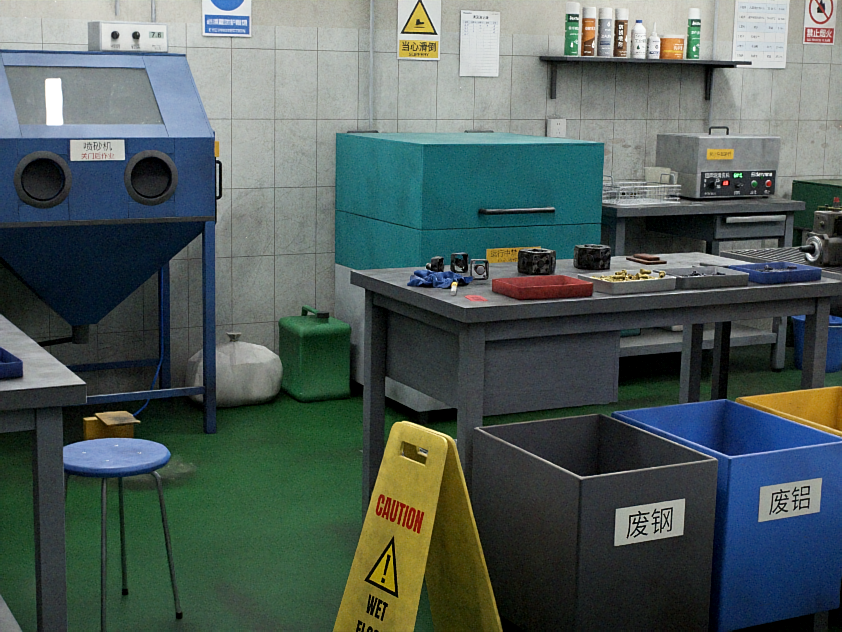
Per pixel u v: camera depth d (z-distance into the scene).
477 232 5.715
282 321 6.227
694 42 6.879
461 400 3.700
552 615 3.347
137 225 5.286
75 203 5.160
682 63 6.996
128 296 6.001
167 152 5.288
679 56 6.847
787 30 7.410
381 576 3.293
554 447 3.754
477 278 4.088
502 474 3.515
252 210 6.197
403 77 6.429
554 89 6.787
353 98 6.332
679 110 7.178
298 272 6.348
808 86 7.547
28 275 5.243
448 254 5.669
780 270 4.258
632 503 3.283
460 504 3.282
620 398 6.303
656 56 6.784
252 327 6.289
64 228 5.162
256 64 6.094
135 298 6.017
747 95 7.365
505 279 3.875
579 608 3.262
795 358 7.021
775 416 3.824
